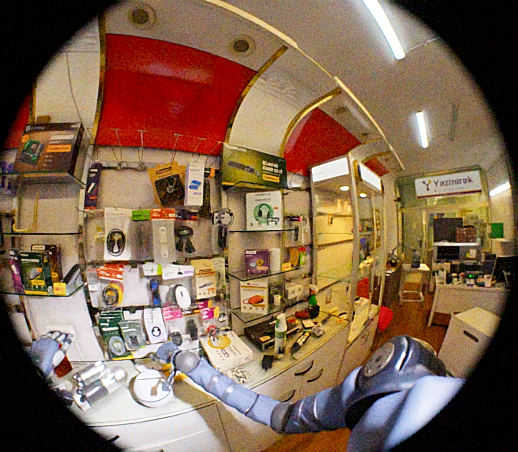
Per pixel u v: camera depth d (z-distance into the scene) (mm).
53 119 381
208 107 765
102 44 256
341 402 143
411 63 628
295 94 1306
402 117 1369
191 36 375
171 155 781
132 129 628
